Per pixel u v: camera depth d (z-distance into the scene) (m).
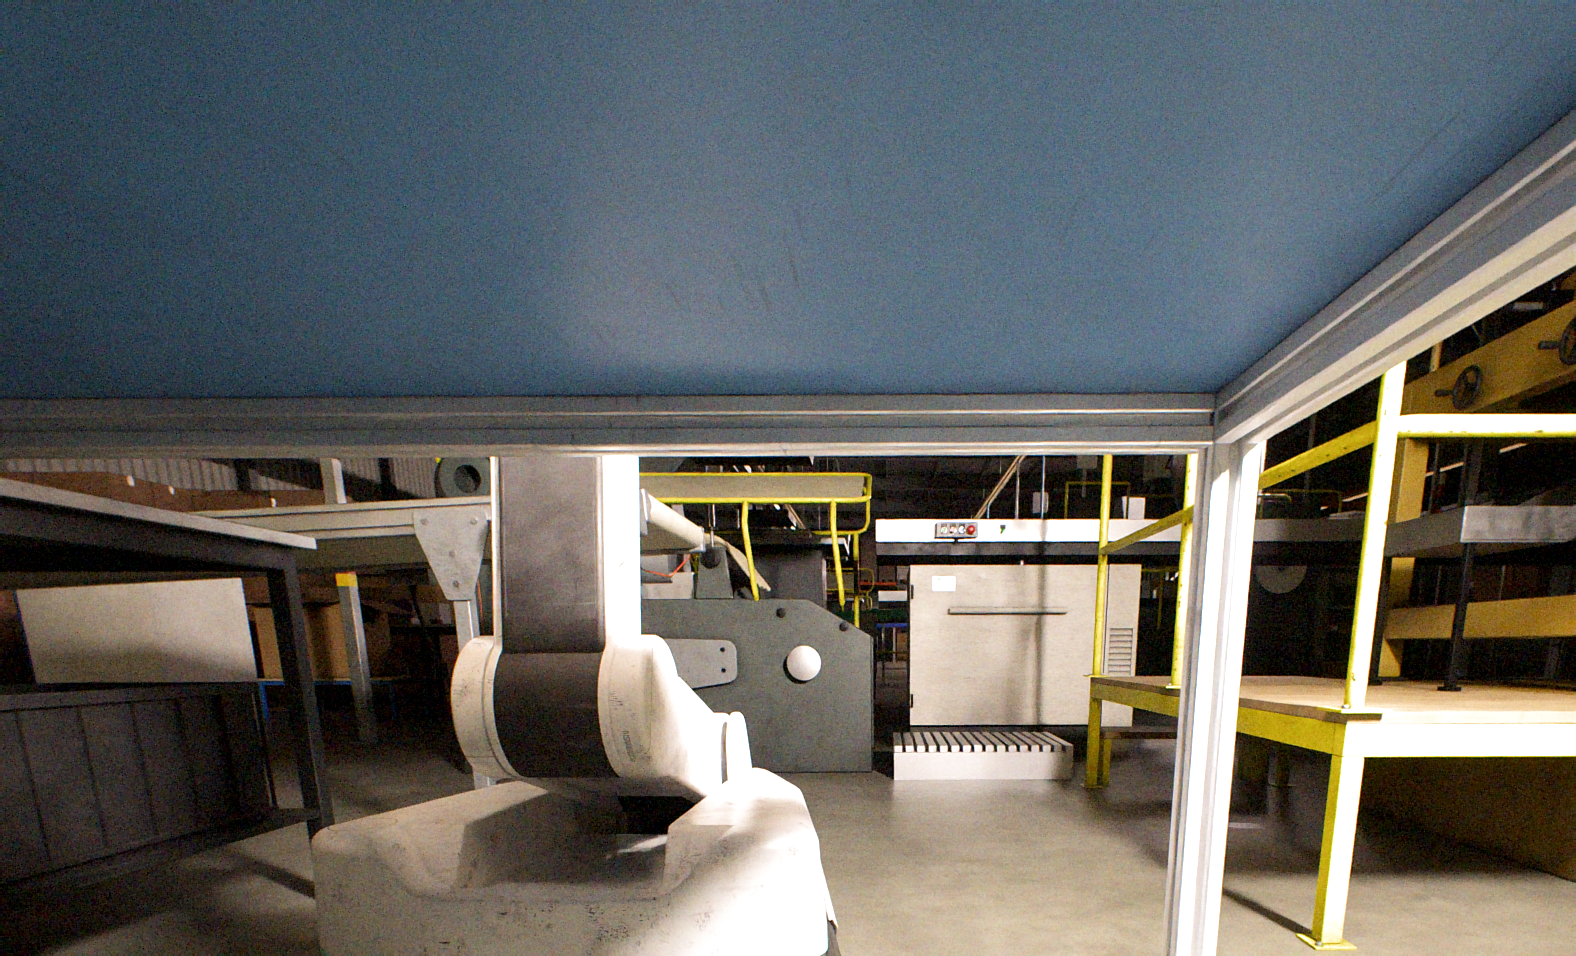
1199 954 0.733
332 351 0.542
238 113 0.301
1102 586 3.310
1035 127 0.310
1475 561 4.593
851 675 3.808
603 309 0.476
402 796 3.310
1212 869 0.714
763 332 0.511
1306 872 2.161
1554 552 4.249
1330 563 4.688
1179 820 0.728
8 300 0.462
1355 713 1.523
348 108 0.299
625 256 0.412
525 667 0.865
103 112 0.301
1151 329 0.508
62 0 0.249
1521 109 0.300
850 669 3.802
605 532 0.876
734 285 0.445
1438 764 2.559
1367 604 1.486
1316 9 0.253
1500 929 1.722
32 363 0.564
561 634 0.873
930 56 0.273
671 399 0.636
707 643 3.727
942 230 0.387
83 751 1.369
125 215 0.372
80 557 1.777
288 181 0.345
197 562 1.781
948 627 4.270
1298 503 7.998
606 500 0.875
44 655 3.856
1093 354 0.551
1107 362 0.566
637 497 0.950
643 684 0.862
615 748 0.879
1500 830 2.303
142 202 0.361
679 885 0.843
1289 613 8.224
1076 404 0.634
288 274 0.431
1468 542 2.140
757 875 0.866
